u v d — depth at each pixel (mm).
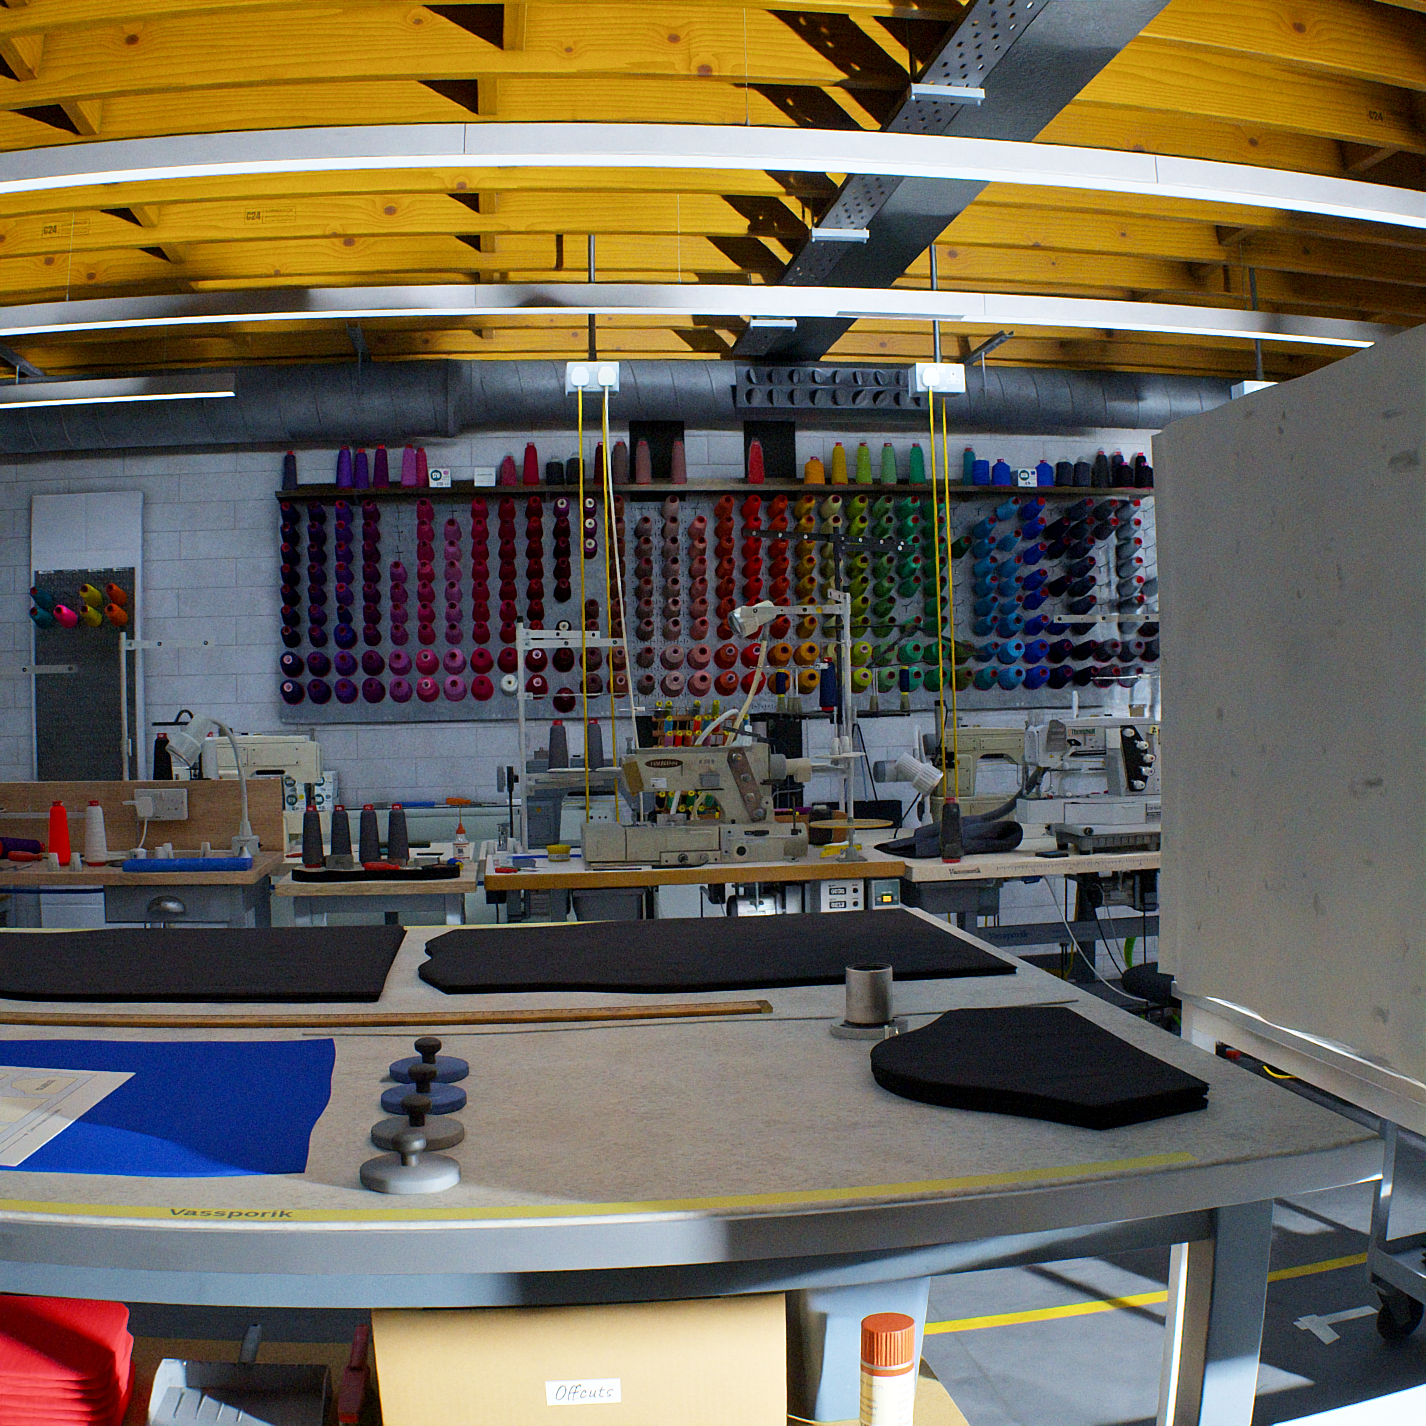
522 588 5718
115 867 3657
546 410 5432
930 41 3050
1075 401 5667
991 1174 995
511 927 2114
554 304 3928
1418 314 4851
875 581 5903
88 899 5462
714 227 4122
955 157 2861
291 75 2867
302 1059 1350
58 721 5429
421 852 4431
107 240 3889
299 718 5602
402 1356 1696
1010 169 2876
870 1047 1389
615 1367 1731
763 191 3768
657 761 3930
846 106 3408
